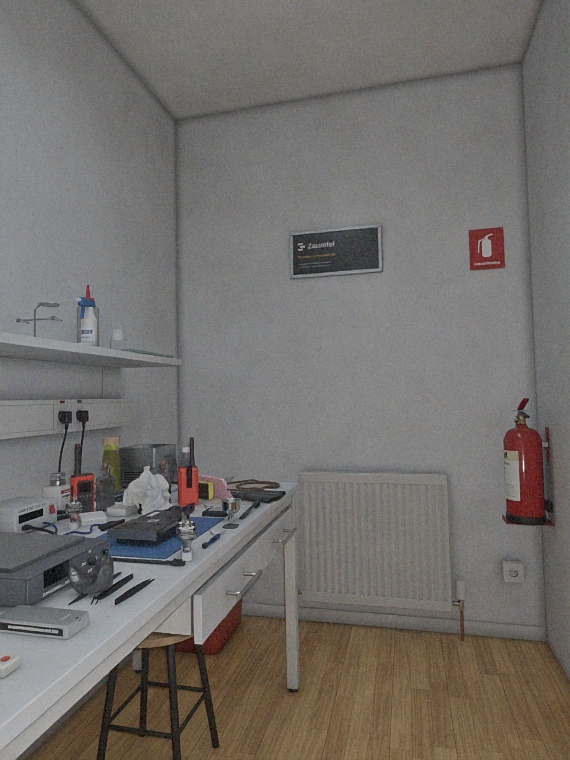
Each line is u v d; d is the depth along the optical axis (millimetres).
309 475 2347
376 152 2429
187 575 932
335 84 2414
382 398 2378
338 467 2416
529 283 2241
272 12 1955
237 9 1936
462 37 2114
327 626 2350
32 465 1592
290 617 1842
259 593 2487
